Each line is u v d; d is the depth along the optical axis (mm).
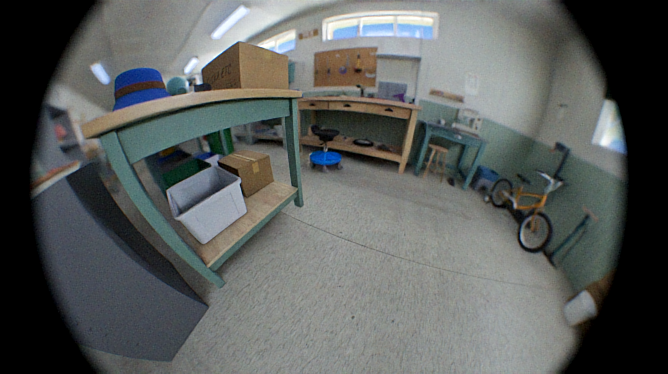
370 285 609
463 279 536
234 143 3097
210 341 283
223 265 630
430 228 925
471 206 1134
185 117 288
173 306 247
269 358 295
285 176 1577
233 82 424
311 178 1549
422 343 323
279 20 1471
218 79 443
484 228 847
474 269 567
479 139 1051
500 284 416
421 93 1489
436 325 374
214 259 482
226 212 631
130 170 164
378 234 907
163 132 239
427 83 1371
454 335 305
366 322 449
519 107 769
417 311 456
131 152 165
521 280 360
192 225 457
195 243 523
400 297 534
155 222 246
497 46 569
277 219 1004
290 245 819
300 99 1753
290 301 530
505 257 555
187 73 2517
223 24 1128
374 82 1692
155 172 699
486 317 306
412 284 584
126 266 132
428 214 1064
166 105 199
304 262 725
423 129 1687
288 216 1038
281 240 845
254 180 912
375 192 1347
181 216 395
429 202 1212
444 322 374
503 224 843
